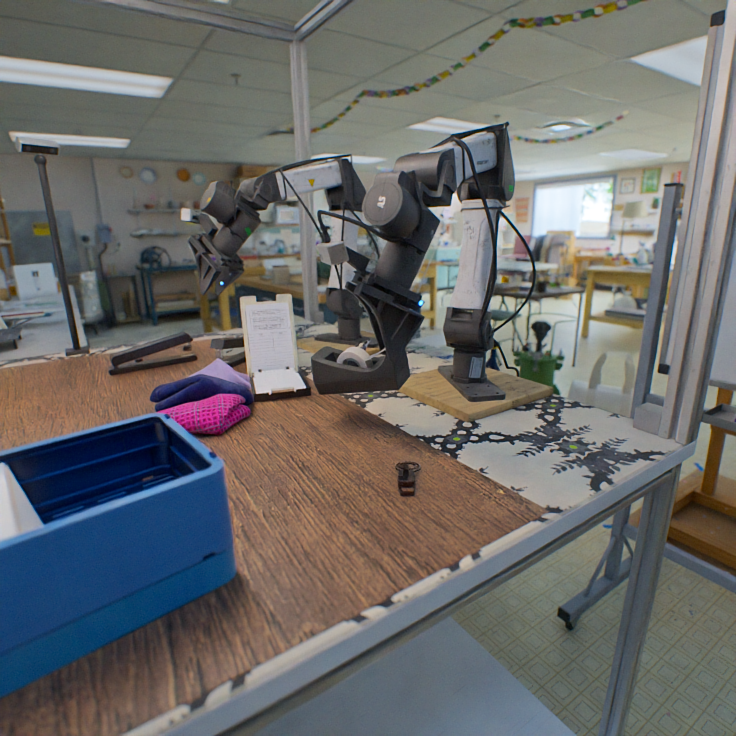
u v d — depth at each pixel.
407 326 0.636
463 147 0.660
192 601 0.396
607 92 3.744
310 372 1.051
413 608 0.398
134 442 0.507
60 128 4.549
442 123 4.800
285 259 7.480
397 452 0.660
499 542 0.466
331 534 0.483
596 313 5.301
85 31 2.423
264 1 2.175
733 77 0.547
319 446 0.683
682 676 1.271
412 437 0.707
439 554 0.449
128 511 0.343
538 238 7.834
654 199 8.130
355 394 0.903
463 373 0.866
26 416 0.820
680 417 0.660
